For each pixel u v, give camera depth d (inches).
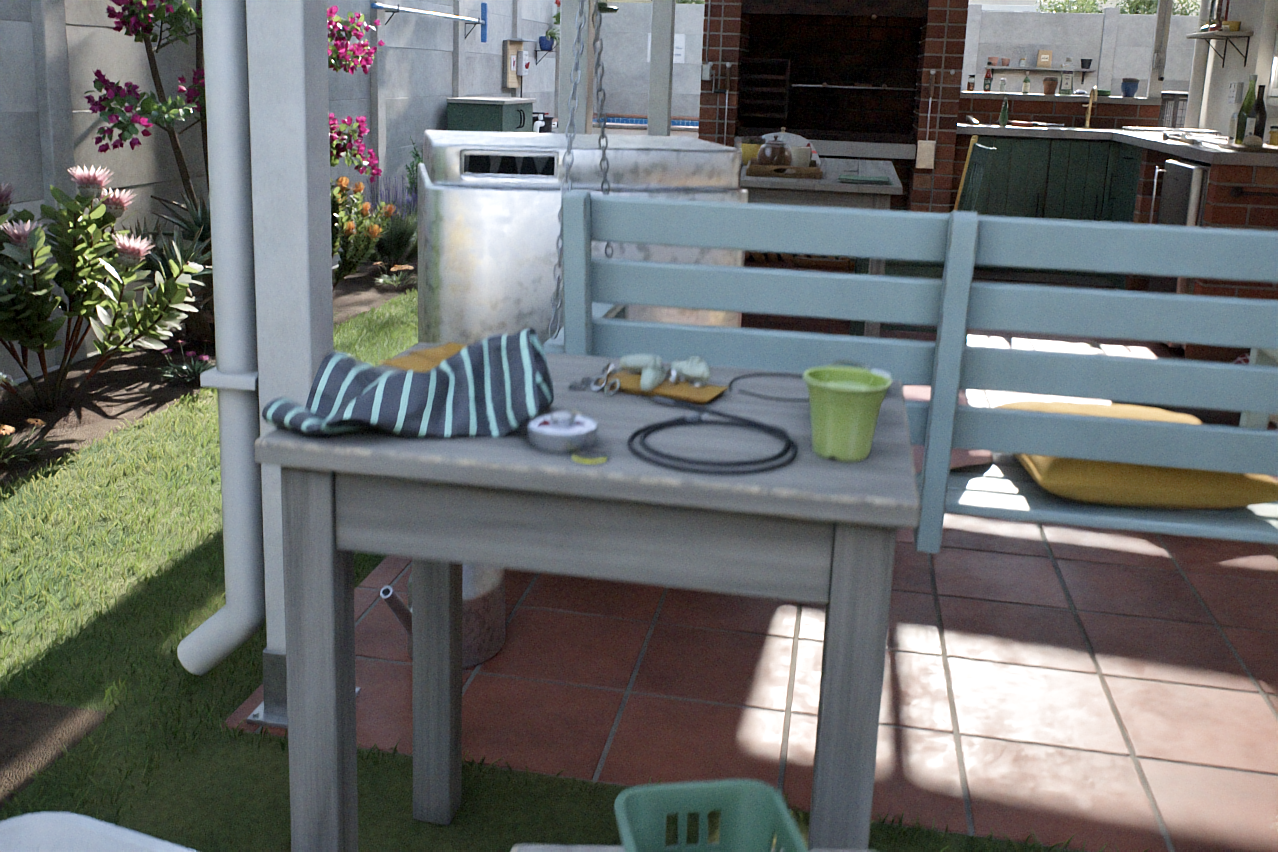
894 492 46.74
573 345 76.71
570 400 58.17
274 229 75.68
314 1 73.92
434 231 104.21
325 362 55.13
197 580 104.76
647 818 38.99
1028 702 88.84
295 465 50.33
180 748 79.24
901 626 100.50
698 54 498.14
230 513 81.12
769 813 38.89
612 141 115.10
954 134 271.43
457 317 105.55
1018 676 92.70
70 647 92.20
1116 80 469.65
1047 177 274.16
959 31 266.72
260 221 75.75
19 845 54.06
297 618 52.75
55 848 54.43
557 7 446.24
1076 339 217.13
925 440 75.79
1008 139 273.37
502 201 103.49
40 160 167.99
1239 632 101.52
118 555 109.42
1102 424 73.48
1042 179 273.74
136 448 139.34
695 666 92.51
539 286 105.40
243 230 77.21
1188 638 100.10
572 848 42.60
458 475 48.97
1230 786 78.97
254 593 82.57
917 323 73.36
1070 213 274.10
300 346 77.01
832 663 48.38
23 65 163.19
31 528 114.93
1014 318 72.05
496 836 71.29
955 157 276.97
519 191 103.43
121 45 184.66
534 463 48.71
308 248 75.69
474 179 104.15
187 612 98.66
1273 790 78.68
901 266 185.88
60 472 130.52
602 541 49.55
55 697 84.98
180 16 177.20
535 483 48.39
